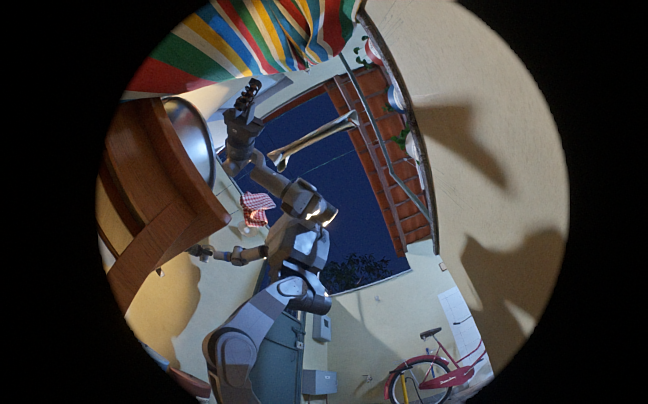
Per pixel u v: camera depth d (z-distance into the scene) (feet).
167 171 0.668
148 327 1.229
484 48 0.249
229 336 0.920
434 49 0.508
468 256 1.141
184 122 0.835
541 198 0.298
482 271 0.917
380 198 8.464
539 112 0.186
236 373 0.689
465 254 1.197
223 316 3.183
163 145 0.588
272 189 1.711
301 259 2.321
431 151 1.236
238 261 3.086
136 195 0.444
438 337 4.692
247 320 1.248
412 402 2.746
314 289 2.174
